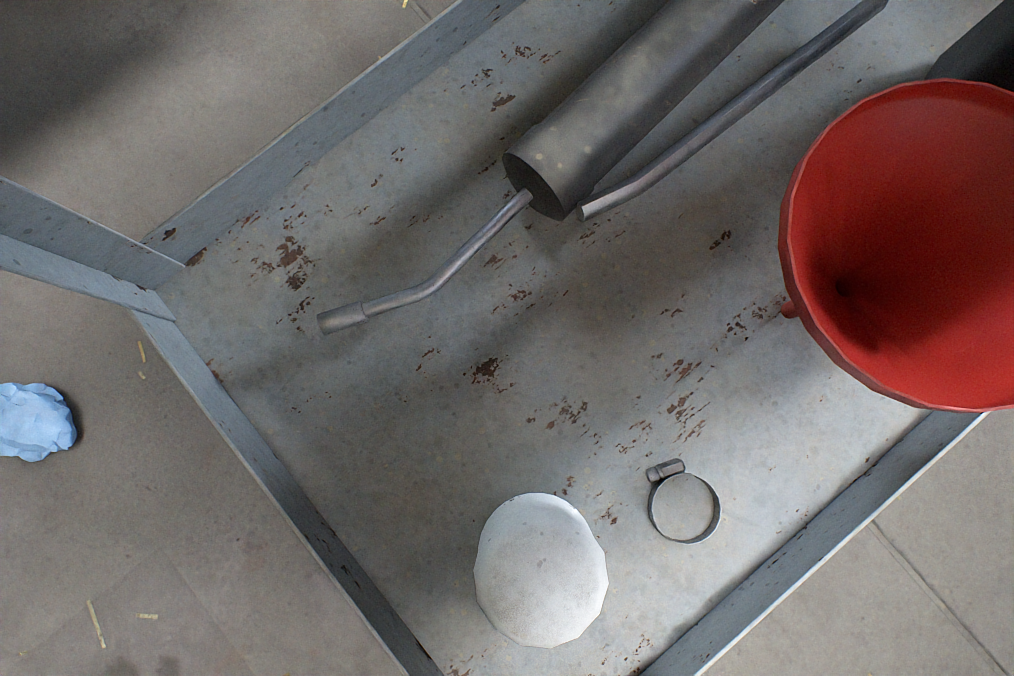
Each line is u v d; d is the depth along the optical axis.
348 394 0.435
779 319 0.441
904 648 0.602
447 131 0.460
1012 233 0.310
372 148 0.458
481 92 0.464
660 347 0.439
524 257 0.447
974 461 0.625
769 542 0.421
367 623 0.368
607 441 0.430
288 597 0.609
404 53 0.422
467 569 0.420
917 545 0.614
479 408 0.433
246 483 0.623
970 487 0.621
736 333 0.440
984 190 0.312
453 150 0.458
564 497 0.426
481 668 0.411
